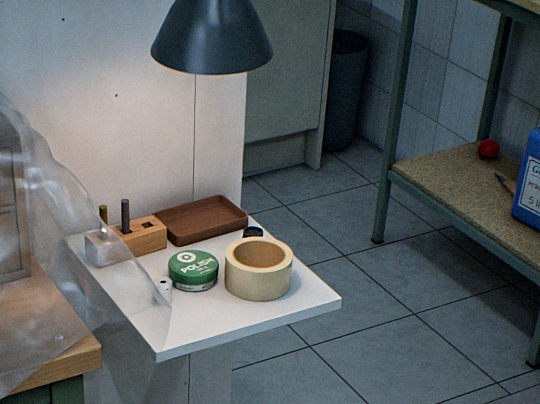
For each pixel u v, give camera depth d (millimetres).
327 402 2565
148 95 1567
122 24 1487
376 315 2855
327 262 3067
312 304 1486
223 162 1695
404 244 3145
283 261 1484
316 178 3476
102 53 1497
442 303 2899
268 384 2621
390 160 2985
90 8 1453
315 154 3491
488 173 2947
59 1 1428
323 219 3264
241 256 1535
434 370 2663
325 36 3247
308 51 3249
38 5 1418
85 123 1546
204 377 1942
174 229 1643
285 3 3120
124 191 1641
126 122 1576
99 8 1459
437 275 3011
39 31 1438
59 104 1511
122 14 1478
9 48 1433
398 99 2876
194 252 1542
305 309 1478
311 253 3107
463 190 2870
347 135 3614
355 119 3616
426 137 3404
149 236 1576
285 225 3235
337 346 2745
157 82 1562
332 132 3578
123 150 1600
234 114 1654
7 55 1437
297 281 1533
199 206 1690
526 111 2979
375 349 2734
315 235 3188
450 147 3312
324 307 1493
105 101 1541
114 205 1647
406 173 2949
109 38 1490
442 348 2736
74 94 1513
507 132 3068
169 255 1590
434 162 3001
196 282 1499
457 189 2875
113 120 1564
